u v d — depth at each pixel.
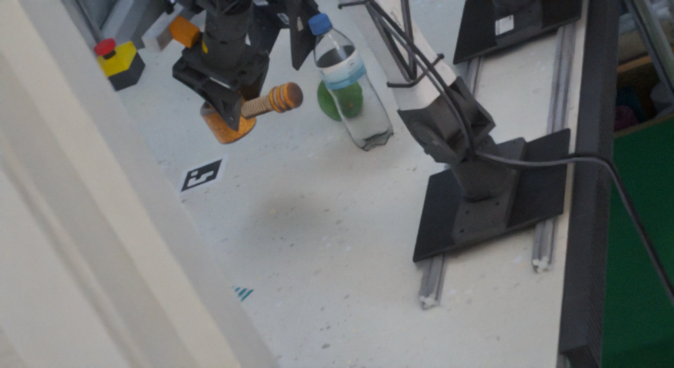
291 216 2.700
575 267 2.257
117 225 1.179
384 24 2.280
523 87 2.701
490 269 2.335
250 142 2.974
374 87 2.932
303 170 2.805
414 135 2.393
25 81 1.135
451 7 3.050
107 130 1.158
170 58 3.439
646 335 2.941
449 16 3.024
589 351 2.139
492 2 2.923
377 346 2.308
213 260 1.262
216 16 2.535
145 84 3.389
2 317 1.155
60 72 1.128
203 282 1.210
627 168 3.382
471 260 2.374
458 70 2.845
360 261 2.501
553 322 2.177
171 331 1.209
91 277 1.143
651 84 3.893
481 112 2.404
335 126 2.880
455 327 2.263
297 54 2.714
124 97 3.383
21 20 1.114
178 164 3.032
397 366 2.251
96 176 1.163
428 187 2.524
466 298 2.306
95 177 1.163
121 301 1.163
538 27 2.766
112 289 1.157
